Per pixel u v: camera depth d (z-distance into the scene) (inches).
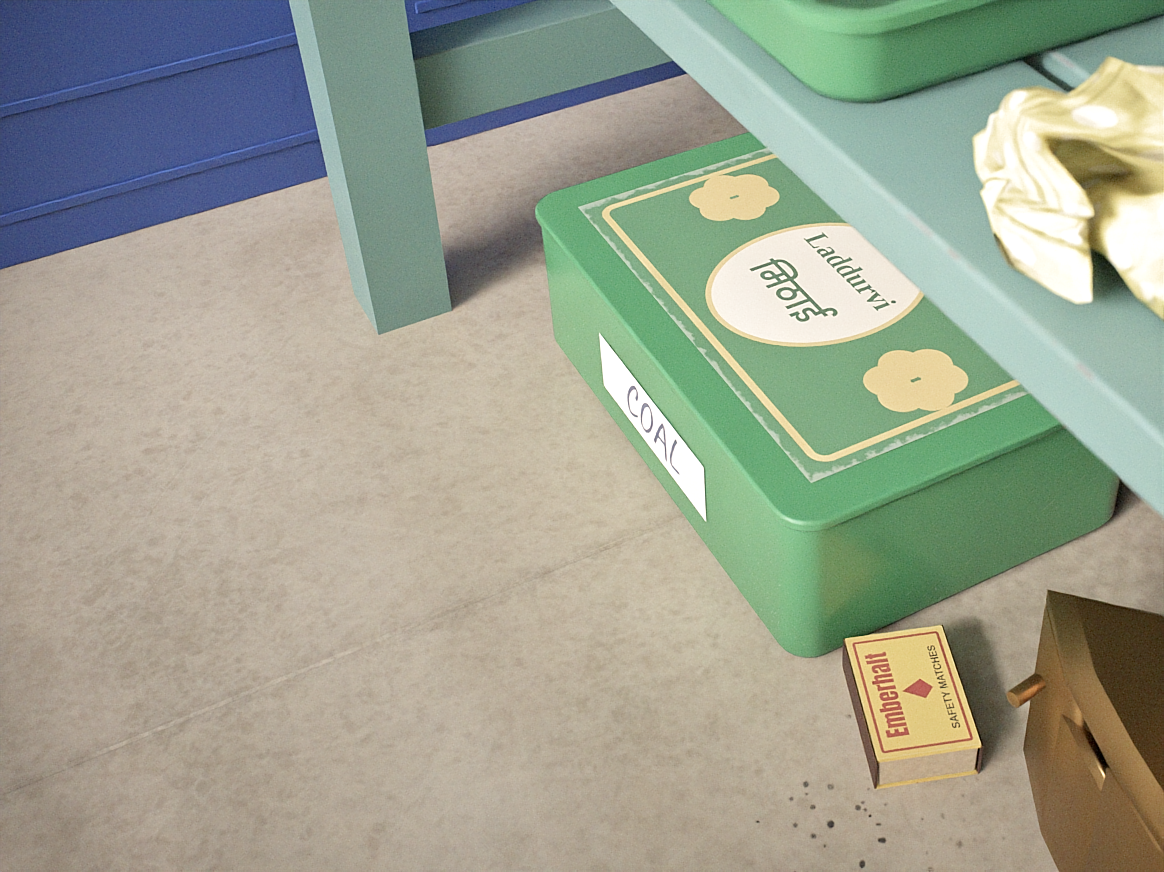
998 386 22.34
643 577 23.49
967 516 22.02
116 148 29.17
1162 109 12.47
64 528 24.38
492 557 23.83
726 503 22.26
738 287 24.20
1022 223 12.47
